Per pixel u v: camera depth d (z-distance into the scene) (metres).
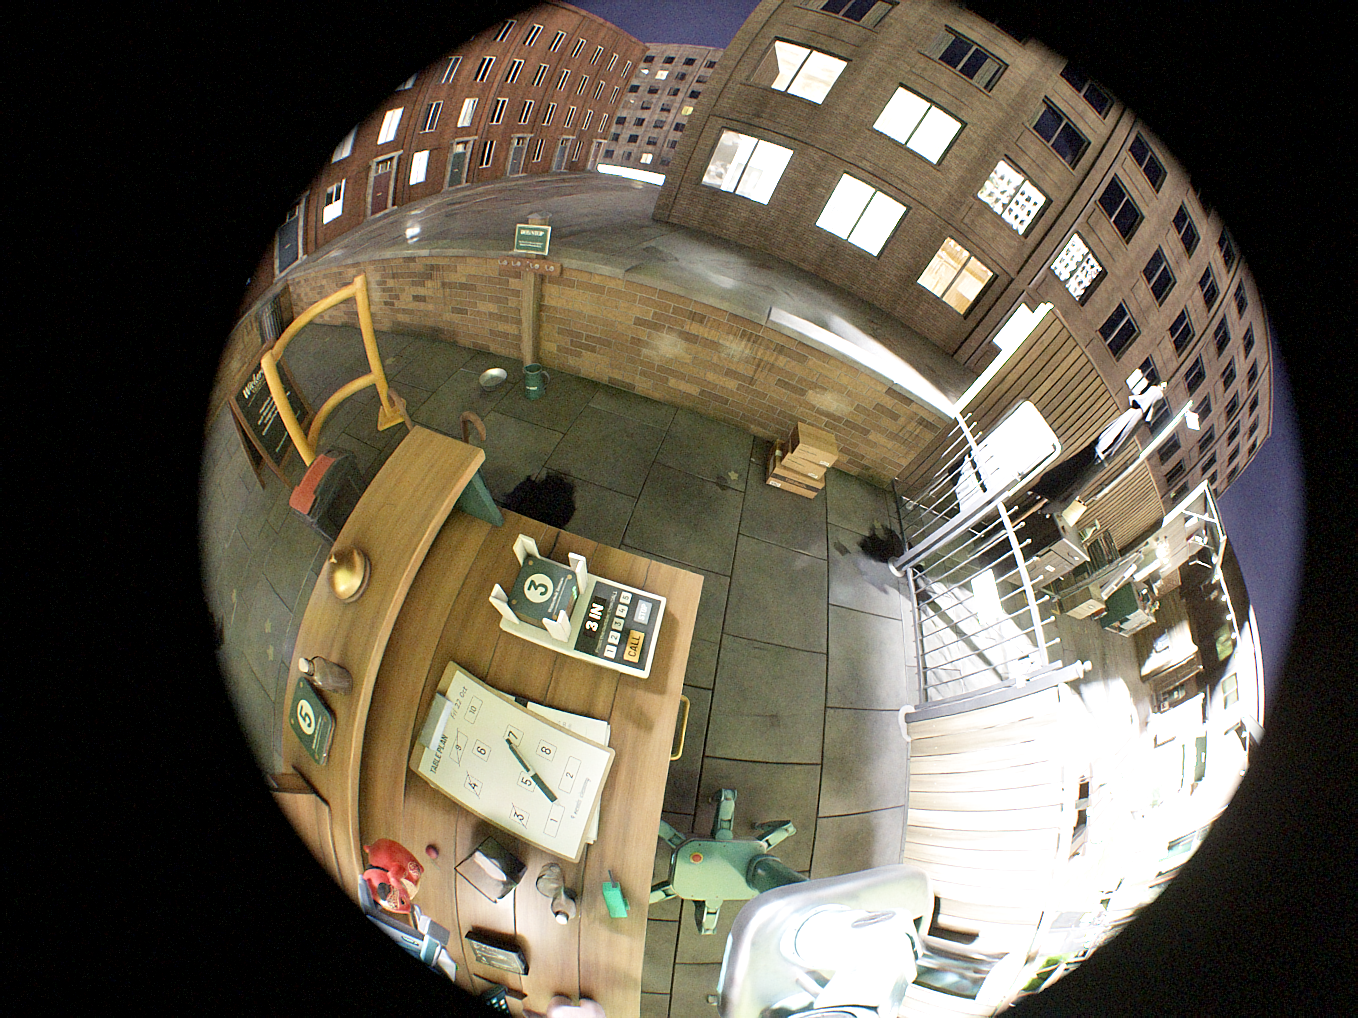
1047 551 2.279
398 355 1.577
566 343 1.965
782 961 0.210
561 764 0.376
